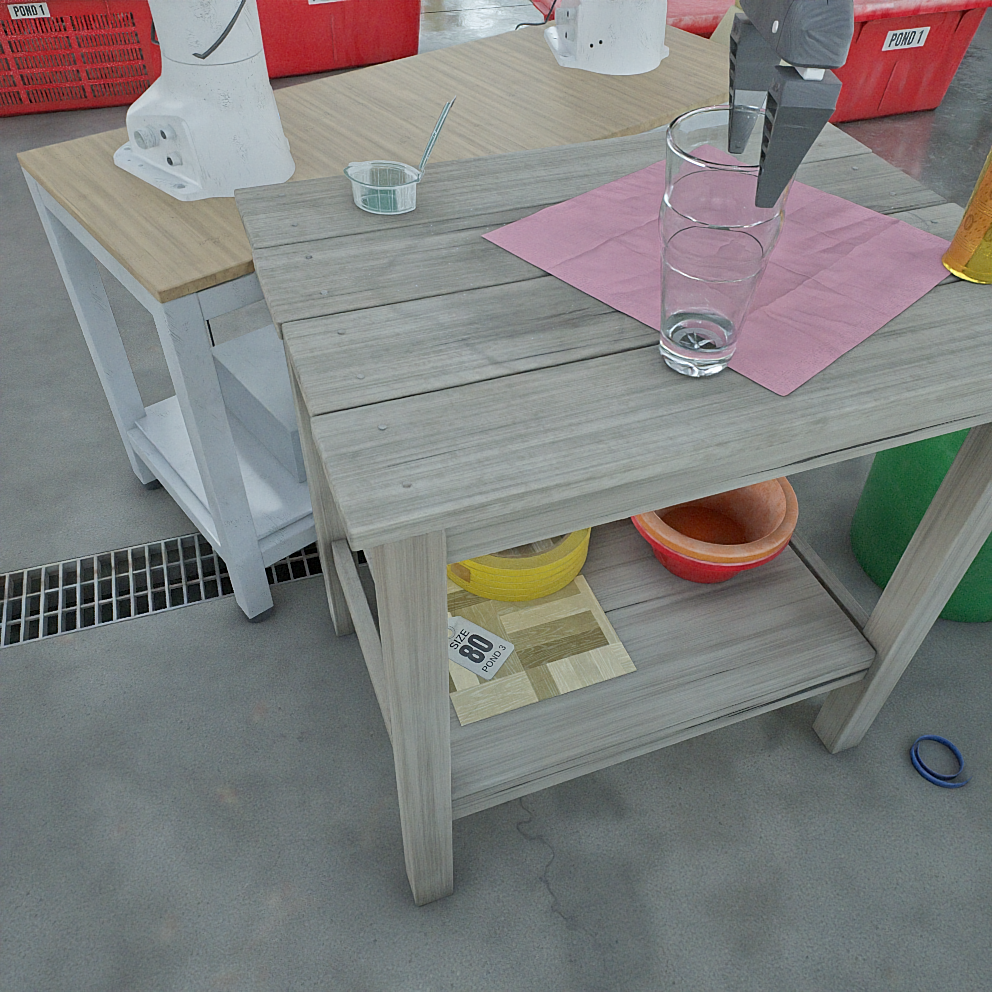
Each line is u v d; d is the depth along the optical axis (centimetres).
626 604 106.0
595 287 73.6
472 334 68.6
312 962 97.0
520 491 56.4
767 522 107.7
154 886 102.4
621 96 128.9
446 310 70.9
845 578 138.3
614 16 130.5
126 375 132.7
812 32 44.2
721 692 97.6
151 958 97.0
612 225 81.3
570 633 102.4
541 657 100.0
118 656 124.6
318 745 115.5
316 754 114.6
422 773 80.3
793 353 67.6
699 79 134.4
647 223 81.7
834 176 90.0
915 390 64.8
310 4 268.9
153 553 141.1
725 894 103.3
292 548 124.8
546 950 98.5
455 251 77.6
